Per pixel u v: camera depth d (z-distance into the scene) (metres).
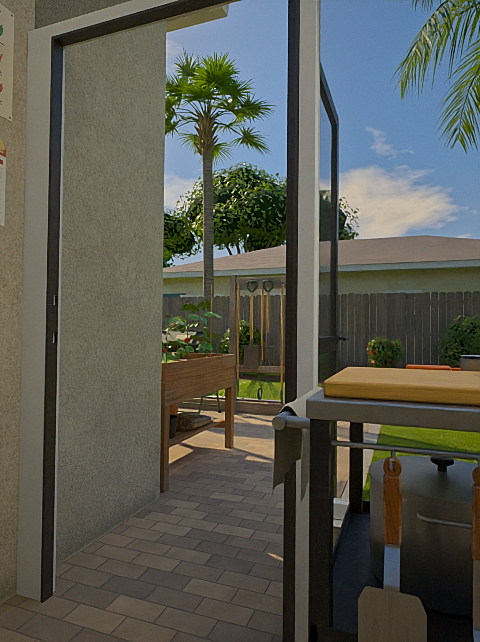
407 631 0.525
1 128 1.585
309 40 1.302
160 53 2.602
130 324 2.328
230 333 5.318
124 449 2.282
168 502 2.546
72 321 1.925
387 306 9.034
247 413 5.312
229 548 2.016
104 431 2.131
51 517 1.638
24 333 1.665
